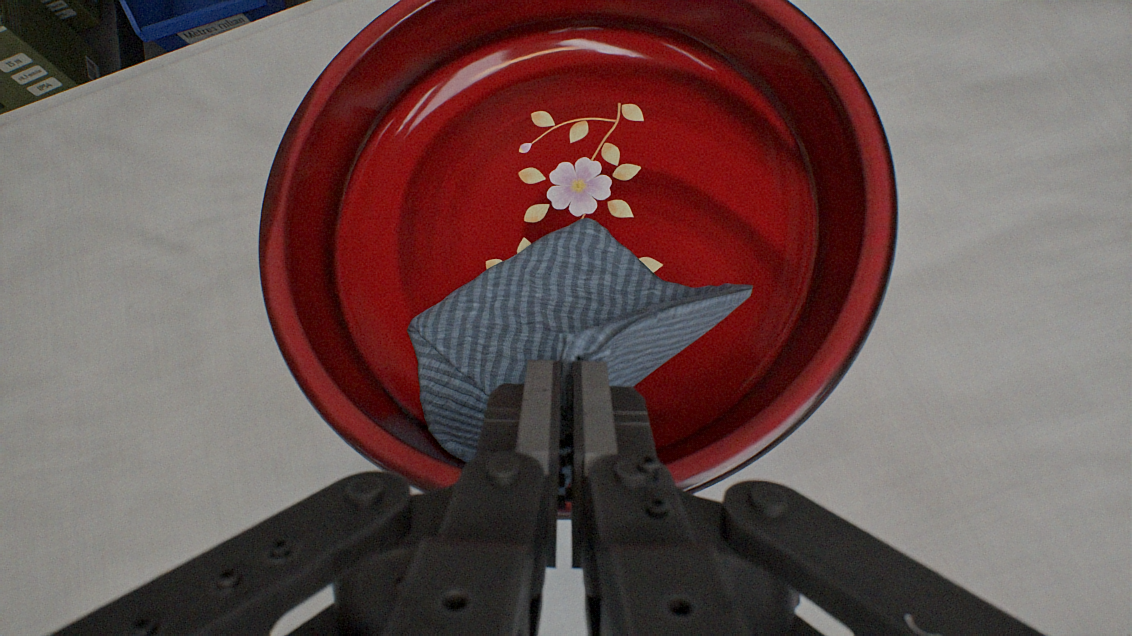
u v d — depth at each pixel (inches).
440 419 10.31
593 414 4.68
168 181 13.97
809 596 3.30
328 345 10.40
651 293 10.92
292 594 3.18
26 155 14.69
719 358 10.68
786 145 11.46
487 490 3.79
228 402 12.18
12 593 11.55
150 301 13.09
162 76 14.93
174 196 13.83
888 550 3.40
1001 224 11.43
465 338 10.71
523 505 3.68
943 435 10.46
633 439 4.69
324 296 11.05
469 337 10.71
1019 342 10.77
